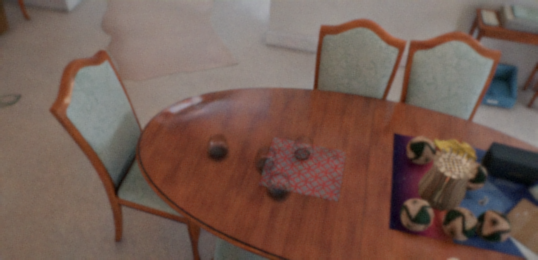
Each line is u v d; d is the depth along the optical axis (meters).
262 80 3.589
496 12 3.261
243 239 1.684
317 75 2.433
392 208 1.814
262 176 1.901
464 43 2.209
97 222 2.589
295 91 2.316
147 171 1.897
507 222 1.654
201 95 2.262
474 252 1.687
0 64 3.591
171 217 2.166
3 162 2.875
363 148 2.047
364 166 1.969
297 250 1.661
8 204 2.650
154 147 1.996
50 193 2.720
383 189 1.883
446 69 2.258
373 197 1.850
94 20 4.110
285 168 1.938
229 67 3.692
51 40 3.856
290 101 2.258
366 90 2.379
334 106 2.245
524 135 3.263
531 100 3.434
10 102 3.279
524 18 3.057
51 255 2.430
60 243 2.483
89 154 1.974
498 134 2.152
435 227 1.758
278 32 3.847
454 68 2.250
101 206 2.669
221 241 1.980
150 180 1.868
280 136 2.079
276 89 2.321
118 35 3.947
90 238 2.513
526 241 1.725
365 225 1.751
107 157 2.057
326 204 1.815
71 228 2.554
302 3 3.618
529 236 1.742
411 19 3.503
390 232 1.734
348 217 1.775
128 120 2.206
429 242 1.709
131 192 2.154
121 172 2.222
